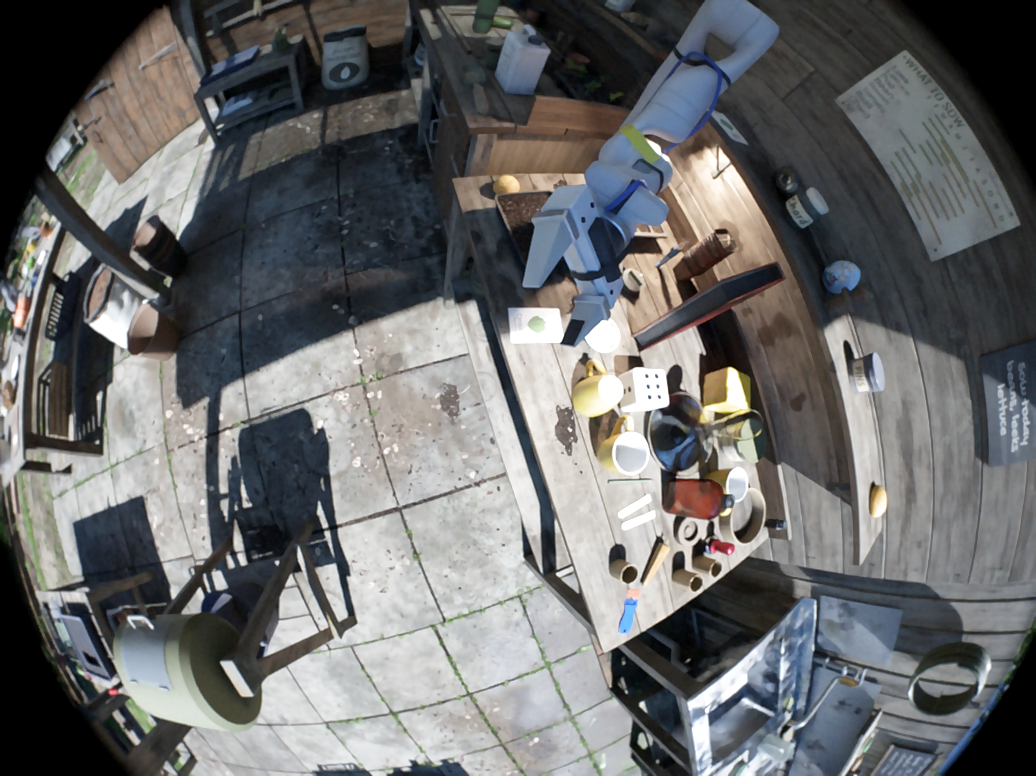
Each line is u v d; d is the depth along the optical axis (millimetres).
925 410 392
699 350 915
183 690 222
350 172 1495
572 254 308
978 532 219
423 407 1446
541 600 1450
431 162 1501
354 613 1200
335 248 1423
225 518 1077
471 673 1290
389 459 1369
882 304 452
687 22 481
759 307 799
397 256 1509
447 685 1245
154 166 969
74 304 541
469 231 769
